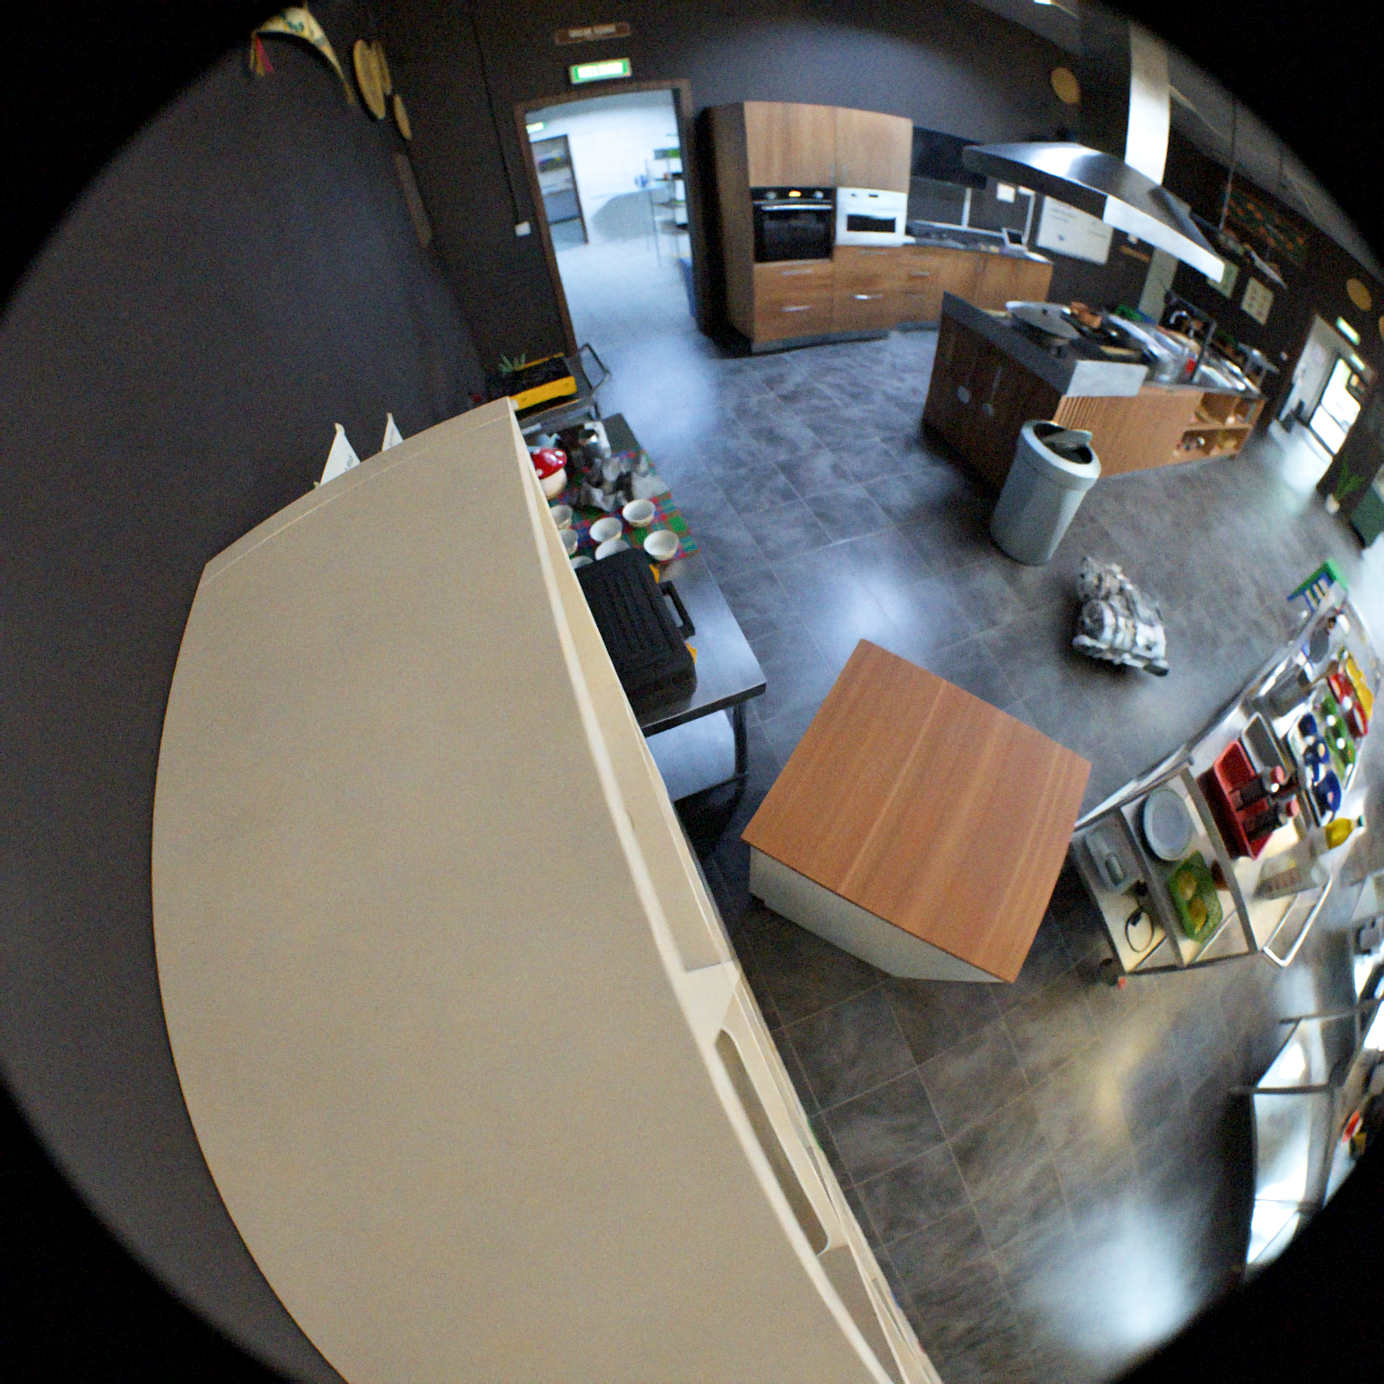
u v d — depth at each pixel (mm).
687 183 2403
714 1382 63
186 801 205
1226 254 2188
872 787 962
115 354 144
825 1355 70
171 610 266
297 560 287
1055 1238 809
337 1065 143
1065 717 1867
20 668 94
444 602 249
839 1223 347
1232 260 2163
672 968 168
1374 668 914
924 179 2455
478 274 2509
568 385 1714
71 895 105
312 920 174
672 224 4057
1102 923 1306
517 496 283
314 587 270
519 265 2573
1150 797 1154
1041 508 1945
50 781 112
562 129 3885
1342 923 1000
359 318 804
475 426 331
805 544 2375
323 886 182
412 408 1168
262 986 157
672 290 4229
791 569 2308
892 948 1077
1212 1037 1073
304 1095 133
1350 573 2145
